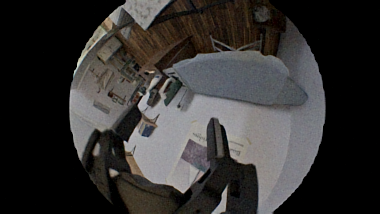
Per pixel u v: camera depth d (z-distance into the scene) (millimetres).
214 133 54
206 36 786
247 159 372
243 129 477
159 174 535
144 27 190
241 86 395
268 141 356
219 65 337
